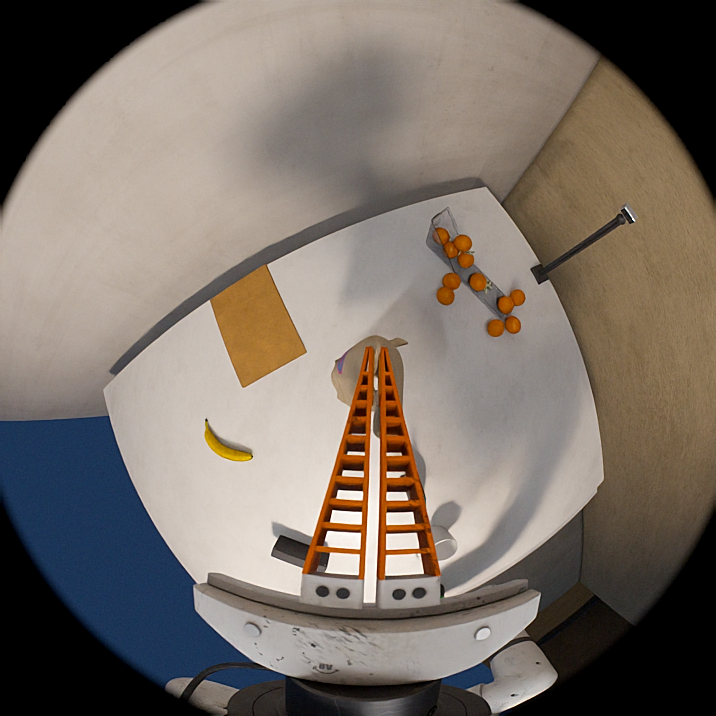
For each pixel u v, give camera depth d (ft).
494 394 2.016
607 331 2.723
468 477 1.945
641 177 0.737
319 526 0.238
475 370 2.041
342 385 1.270
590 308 2.972
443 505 1.922
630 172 0.873
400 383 1.005
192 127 0.766
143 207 1.067
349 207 2.528
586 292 2.927
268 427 2.024
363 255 2.161
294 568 1.862
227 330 2.102
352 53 0.650
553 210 2.743
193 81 0.429
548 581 3.920
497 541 1.847
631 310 2.029
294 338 2.082
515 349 2.052
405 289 2.122
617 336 2.507
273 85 0.760
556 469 1.910
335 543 1.898
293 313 2.118
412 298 2.113
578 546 4.033
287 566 1.865
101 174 0.534
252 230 2.129
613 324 2.530
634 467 2.260
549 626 3.270
